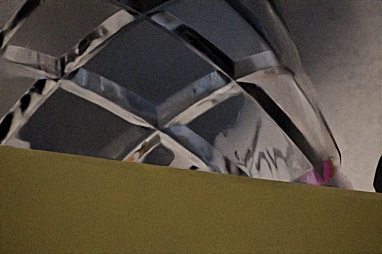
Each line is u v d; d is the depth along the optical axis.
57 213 0.066
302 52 0.258
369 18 0.254
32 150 0.082
